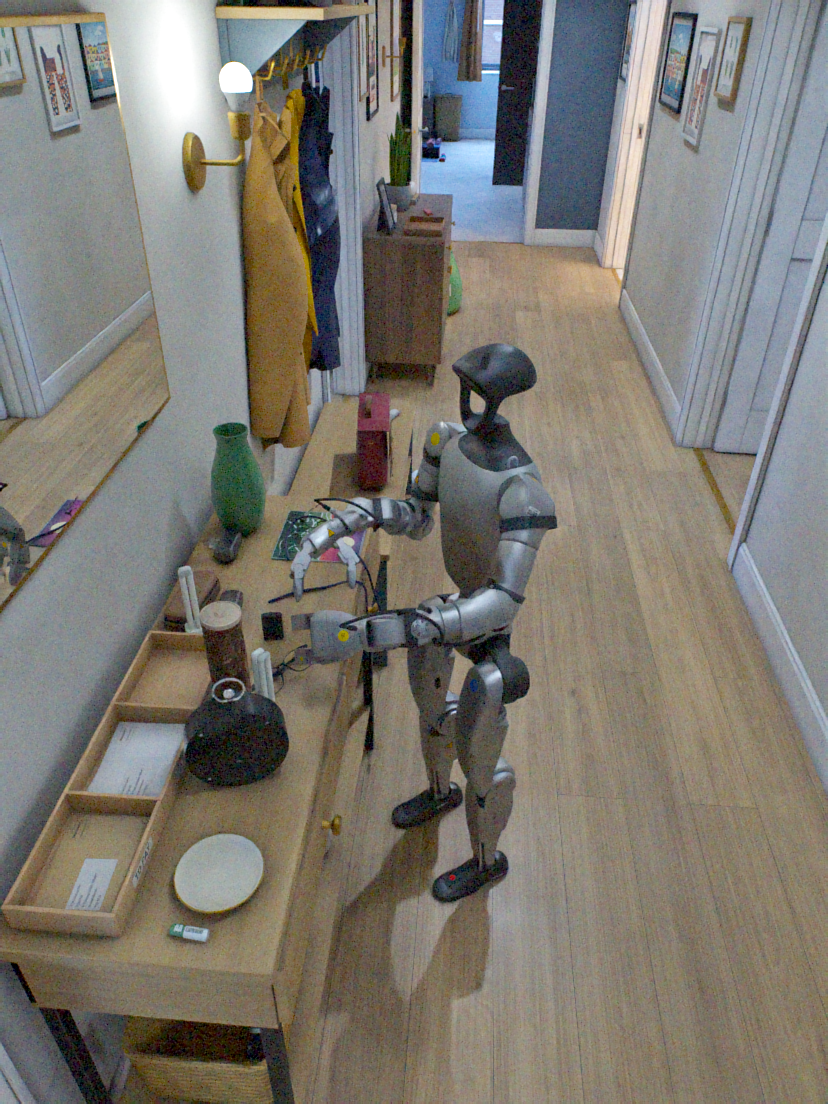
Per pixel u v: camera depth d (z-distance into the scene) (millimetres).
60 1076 1290
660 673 2626
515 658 1641
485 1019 1730
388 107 5096
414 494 1628
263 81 2092
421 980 1798
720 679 2605
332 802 1378
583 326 5408
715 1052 1680
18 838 1123
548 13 6191
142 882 1084
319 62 3558
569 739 2388
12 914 1010
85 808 1165
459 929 1897
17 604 1088
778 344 3591
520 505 1336
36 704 1152
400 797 2209
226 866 1101
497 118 9047
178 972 999
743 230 3377
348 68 3556
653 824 2144
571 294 5992
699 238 3844
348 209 3891
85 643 1296
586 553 3191
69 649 1243
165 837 1142
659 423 4178
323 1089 1617
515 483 1372
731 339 3640
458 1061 1662
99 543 1327
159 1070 1334
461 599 1314
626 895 1973
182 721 1305
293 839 1141
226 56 1802
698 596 2967
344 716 1475
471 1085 1625
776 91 3087
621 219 6362
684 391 3866
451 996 1770
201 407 1802
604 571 3091
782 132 3163
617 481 3670
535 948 1861
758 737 2401
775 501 2743
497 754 1712
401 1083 1627
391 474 2769
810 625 2422
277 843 1136
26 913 1006
